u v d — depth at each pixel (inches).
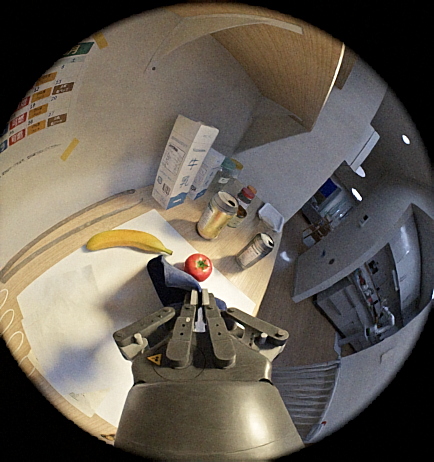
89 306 6.22
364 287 48.92
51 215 6.55
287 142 21.33
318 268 62.57
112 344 5.59
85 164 7.18
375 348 8.85
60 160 4.95
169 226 13.68
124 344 2.59
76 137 4.97
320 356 46.66
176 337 2.90
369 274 57.01
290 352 44.03
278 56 3.62
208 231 13.75
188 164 11.67
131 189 13.39
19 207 3.03
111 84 3.83
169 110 9.47
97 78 2.66
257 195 29.93
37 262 4.96
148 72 4.70
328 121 14.46
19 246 3.76
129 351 2.50
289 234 113.16
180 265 11.70
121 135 8.10
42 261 5.34
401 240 27.49
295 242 110.15
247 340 3.68
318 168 20.34
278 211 28.93
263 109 17.45
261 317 51.09
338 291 57.24
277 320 53.22
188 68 6.21
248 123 21.62
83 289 6.59
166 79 6.26
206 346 2.89
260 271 15.79
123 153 9.67
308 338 52.77
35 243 5.29
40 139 2.43
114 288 7.97
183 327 3.31
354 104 8.36
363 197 119.27
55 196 6.15
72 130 4.31
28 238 4.71
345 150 15.29
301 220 162.00
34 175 3.44
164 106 8.71
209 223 13.15
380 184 36.95
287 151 22.23
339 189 192.92
